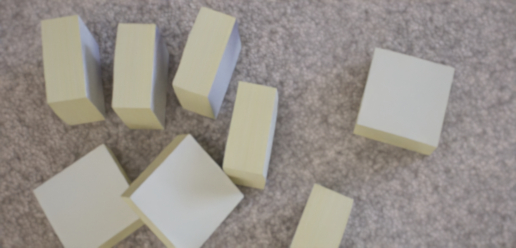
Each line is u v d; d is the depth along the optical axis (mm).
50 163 707
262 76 721
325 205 612
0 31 742
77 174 667
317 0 738
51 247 688
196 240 640
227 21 654
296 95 715
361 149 699
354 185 691
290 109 711
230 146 627
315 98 713
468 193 686
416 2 734
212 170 648
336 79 717
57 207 659
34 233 691
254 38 731
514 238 675
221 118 712
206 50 649
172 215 631
